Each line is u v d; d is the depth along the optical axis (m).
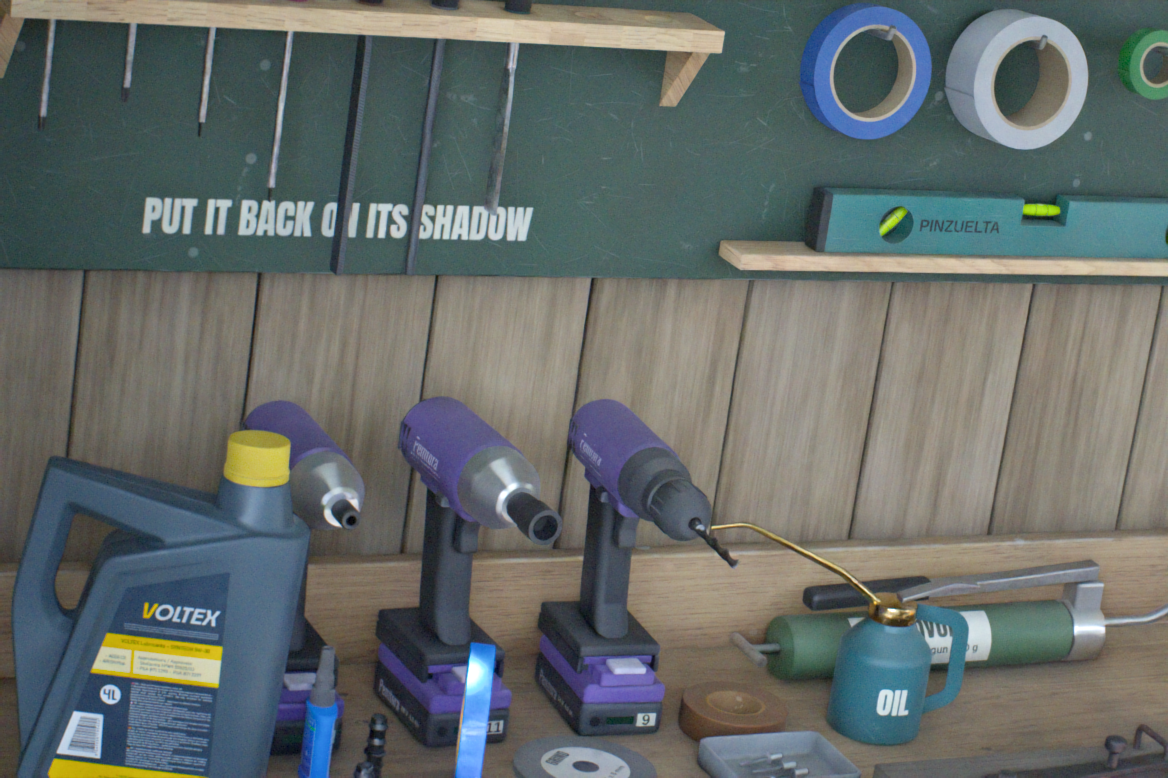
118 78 2.297
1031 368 2.814
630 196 2.538
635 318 2.598
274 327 2.442
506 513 2.331
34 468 2.376
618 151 2.520
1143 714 2.709
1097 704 2.715
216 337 2.420
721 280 2.628
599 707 2.463
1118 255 2.754
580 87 2.487
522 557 2.588
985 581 2.727
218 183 2.360
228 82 2.340
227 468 2.162
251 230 2.384
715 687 2.550
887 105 2.580
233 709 2.167
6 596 2.369
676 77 2.499
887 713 2.542
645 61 2.508
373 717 2.294
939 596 2.707
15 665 2.154
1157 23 2.743
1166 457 2.920
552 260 2.520
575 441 2.508
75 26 2.269
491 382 2.550
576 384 2.598
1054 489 2.867
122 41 2.290
